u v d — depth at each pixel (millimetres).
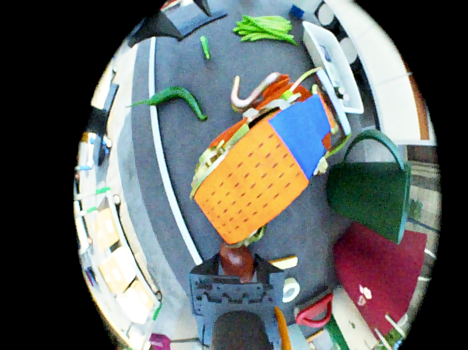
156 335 992
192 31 106
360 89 1115
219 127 171
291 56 168
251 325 71
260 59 160
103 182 541
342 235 275
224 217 87
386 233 94
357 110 175
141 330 941
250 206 82
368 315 125
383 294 87
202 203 90
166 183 159
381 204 99
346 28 412
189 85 143
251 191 78
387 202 88
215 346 50
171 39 97
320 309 263
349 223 276
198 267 113
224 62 148
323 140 161
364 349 102
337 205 207
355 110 173
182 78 135
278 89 140
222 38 132
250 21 117
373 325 101
